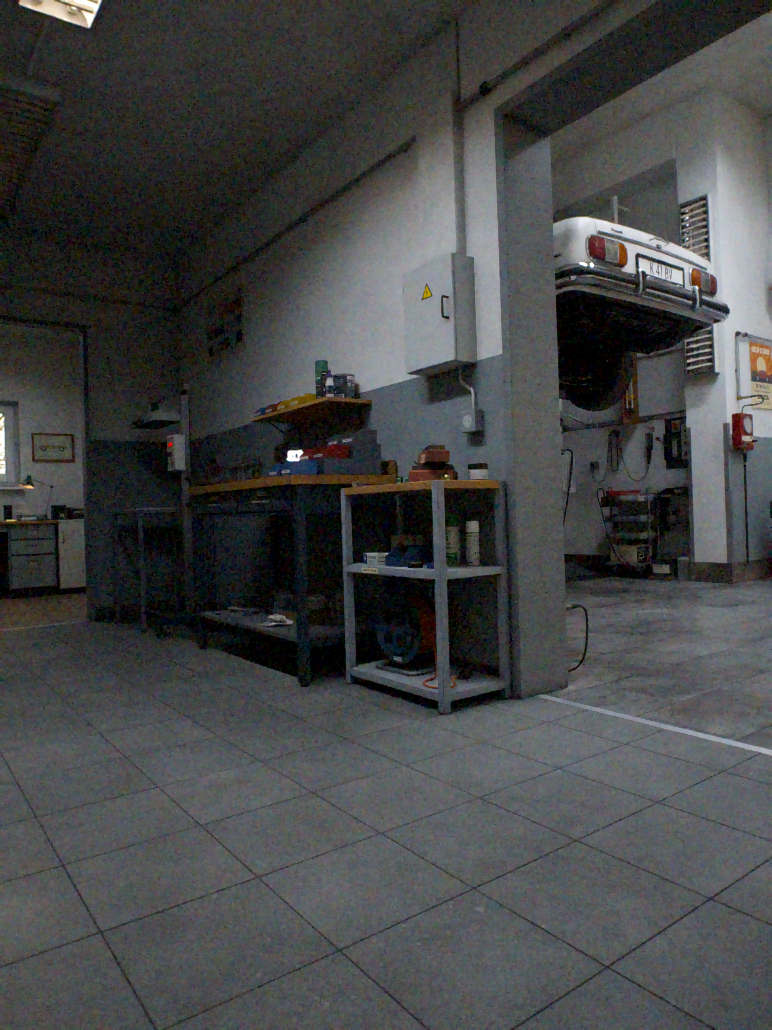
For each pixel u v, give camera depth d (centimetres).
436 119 284.6
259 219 426.9
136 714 257.1
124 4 266.2
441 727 231.1
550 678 271.0
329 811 168.1
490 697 266.0
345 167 349.3
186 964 111.1
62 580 689.8
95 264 506.1
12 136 341.3
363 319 339.9
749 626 396.9
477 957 110.8
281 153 383.4
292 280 395.5
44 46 288.1
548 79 243.2
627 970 106.2
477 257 275.5
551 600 272.1
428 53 292.9
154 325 530.8
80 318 499.5
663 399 693.2
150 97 327.2
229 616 363.6
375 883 134.4
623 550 689.4
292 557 403.3
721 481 611.8
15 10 266.5
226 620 352.9
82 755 213.3
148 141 365.9
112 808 173.1
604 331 484.0
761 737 209.7
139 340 524.0
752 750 198.8
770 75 592.9
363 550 344.8
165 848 151.2
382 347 327.9
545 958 109.9
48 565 682.8
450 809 167.1
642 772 185.9
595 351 591.4
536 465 268.5
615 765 191.7
